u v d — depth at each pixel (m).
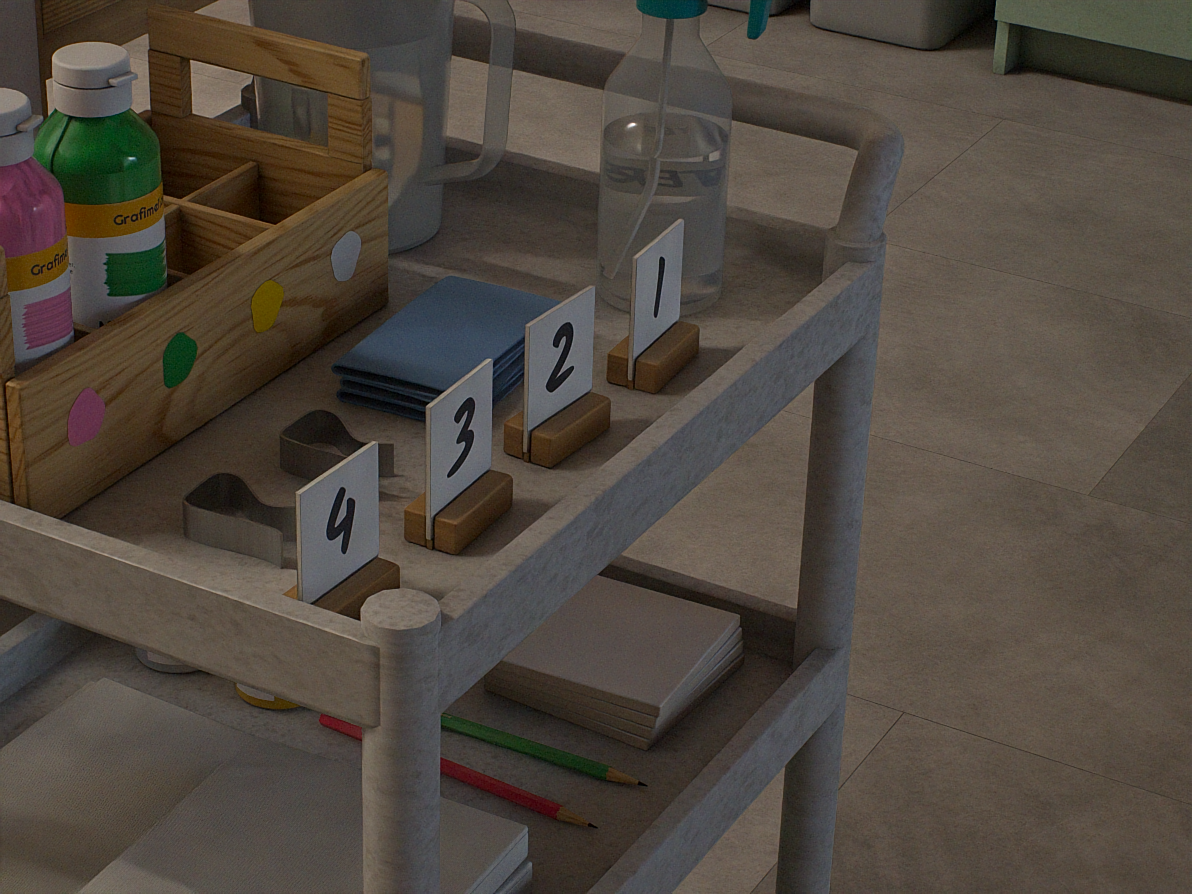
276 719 1.409
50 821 1.317
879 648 2.550
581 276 1.367
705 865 2.251
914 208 3.457
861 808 2.328
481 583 1.064
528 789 1.363
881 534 2.736
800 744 1.427
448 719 1.403
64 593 1.096
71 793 1.337
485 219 1.425
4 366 1.094
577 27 4.000
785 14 4.079
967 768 2.385
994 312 3.197
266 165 1.322
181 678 1.440
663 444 1.172
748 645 1.484
